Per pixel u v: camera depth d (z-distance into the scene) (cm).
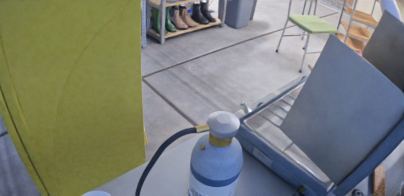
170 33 285.3
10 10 61.8
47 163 99.8
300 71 256.0
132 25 80.4
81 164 108.2
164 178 62.6
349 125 45.6
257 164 68.3
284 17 388.1
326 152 51.7
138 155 114.6
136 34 82.6
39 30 69.1
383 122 39.5
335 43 43.1
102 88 90.1
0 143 148.8
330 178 52.5
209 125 44.1
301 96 52.9
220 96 215.3
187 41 289.4
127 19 78.8
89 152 105.5
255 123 72.7
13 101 77.2
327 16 428.9
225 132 43.1
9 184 125.4
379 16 403.7
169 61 252.5
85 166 109.6
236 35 313.3
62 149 100.2
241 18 323.4
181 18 308.2
